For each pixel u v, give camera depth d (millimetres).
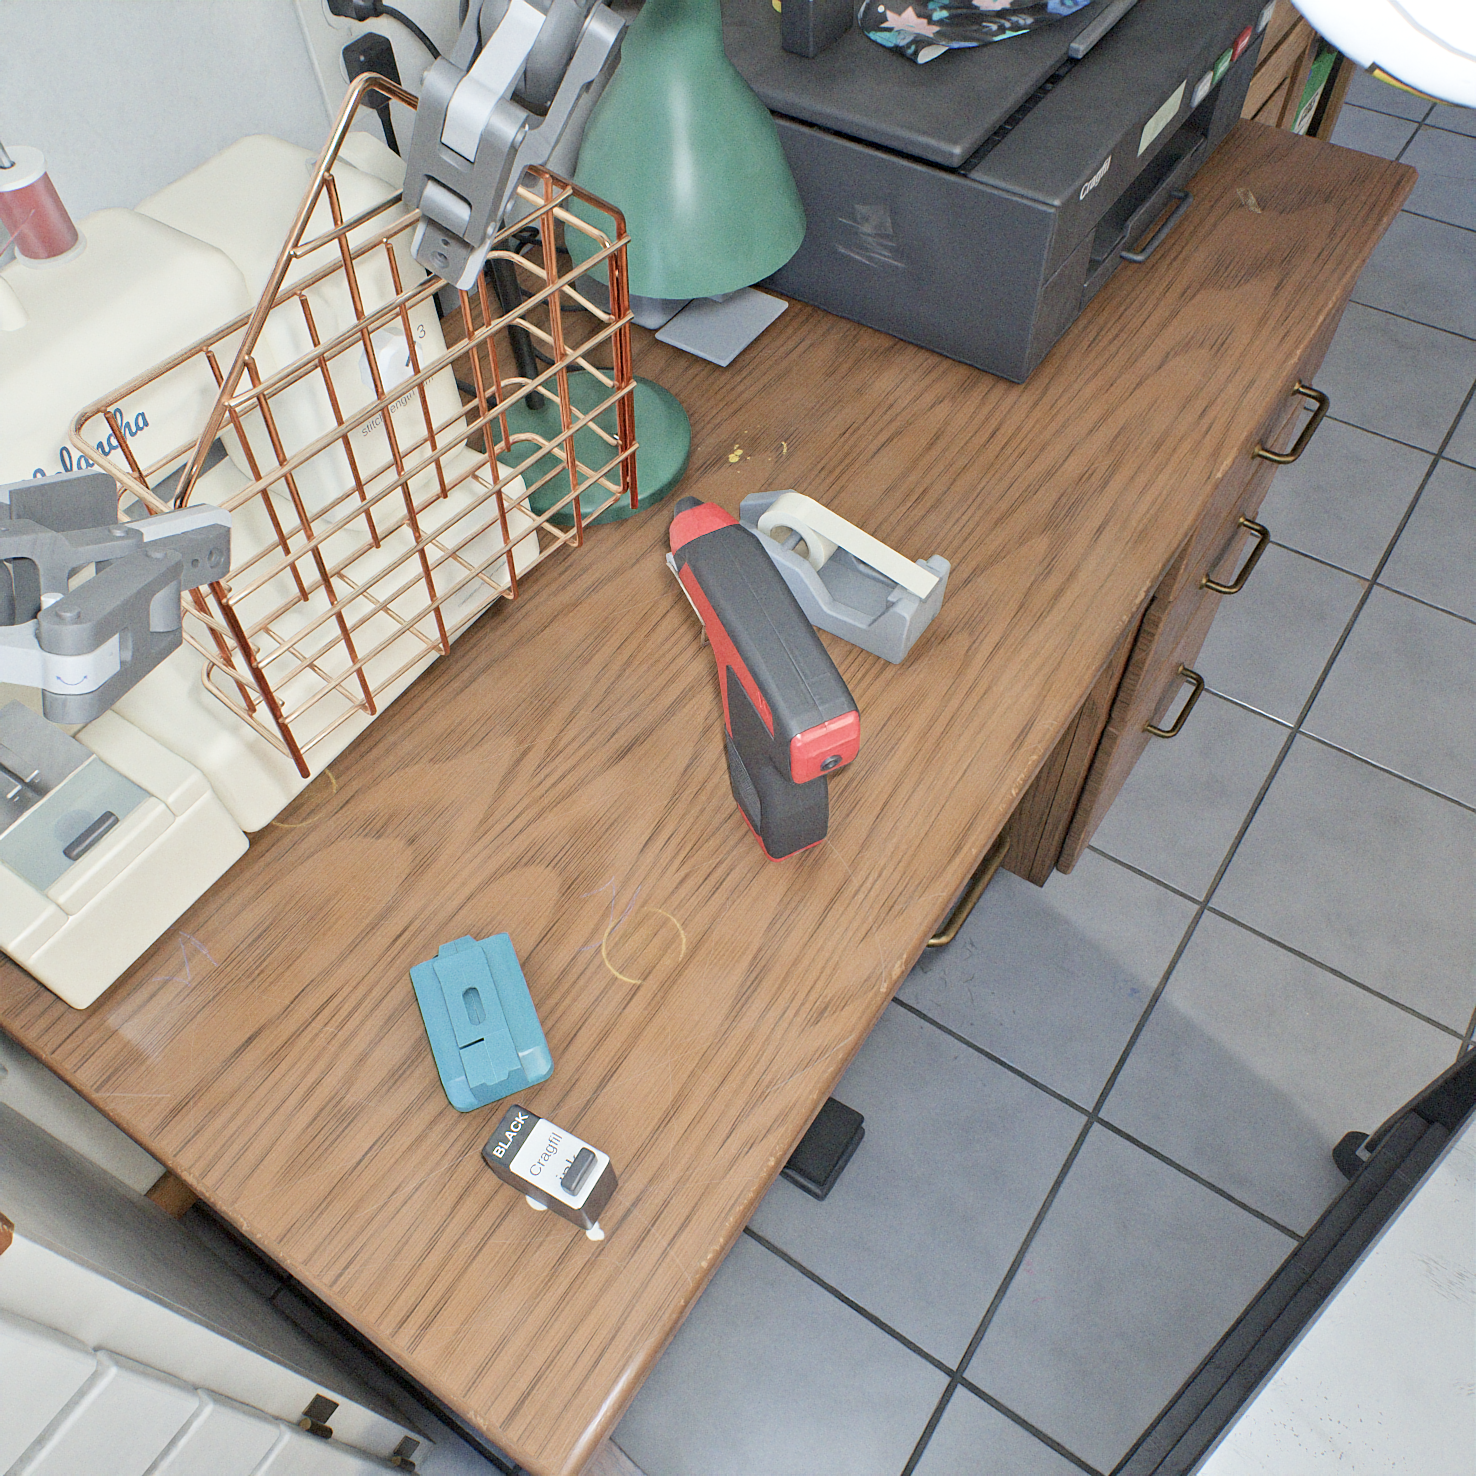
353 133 686
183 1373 692
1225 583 1446
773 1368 1234
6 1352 519
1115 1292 1263
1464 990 1433
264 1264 1309
